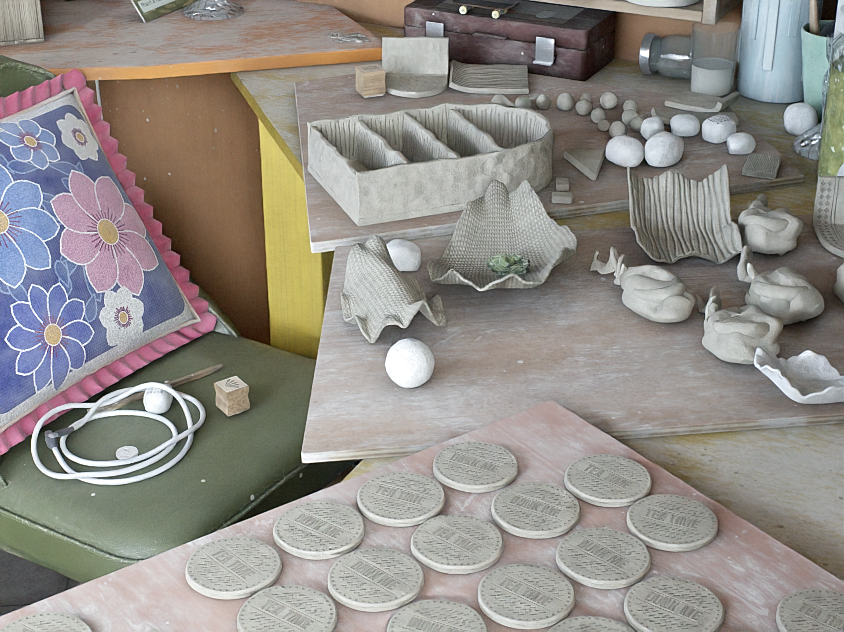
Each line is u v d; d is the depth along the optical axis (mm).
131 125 2475
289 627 892
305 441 1115
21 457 1637
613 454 1080
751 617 911
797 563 961
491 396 1176
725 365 1223
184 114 2414
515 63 1961
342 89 1865
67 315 1686
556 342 1259
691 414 1152
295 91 1860
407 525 996
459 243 1412
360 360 1230
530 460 1072
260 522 1002
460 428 1132
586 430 1110
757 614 914
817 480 1084
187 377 1782
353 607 916
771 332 1208
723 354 1216
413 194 1480
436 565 951
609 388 1188
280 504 1656
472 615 903
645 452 1118
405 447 1110
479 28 1963
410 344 1176
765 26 1817
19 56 1966
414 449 1112
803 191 1592
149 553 1513
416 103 1816
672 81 1935
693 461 1107
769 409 1159
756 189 1590
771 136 1747
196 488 1584
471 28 1969
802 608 910
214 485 1590
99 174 1802
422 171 1476
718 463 1105
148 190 2518
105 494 1572
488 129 1647
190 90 2388
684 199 1488
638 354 1240
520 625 898
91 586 938
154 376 1796
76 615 912
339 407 1160
